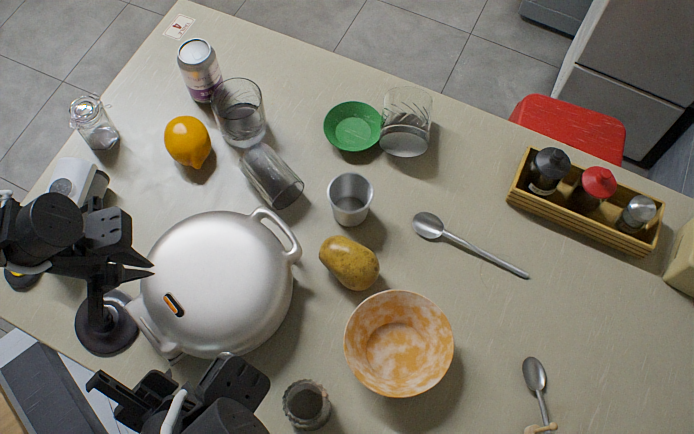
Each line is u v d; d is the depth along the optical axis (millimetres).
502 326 910
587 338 904
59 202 605
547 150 925
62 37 2050
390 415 852
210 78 997
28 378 1321
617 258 960
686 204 1006
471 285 936
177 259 847
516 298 929
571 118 1420
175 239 862
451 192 1002
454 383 873
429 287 933
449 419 851
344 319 909
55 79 1973
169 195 986
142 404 503
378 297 863
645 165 1891
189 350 812
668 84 1534
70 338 882
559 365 886
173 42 1120
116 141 1027
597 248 967
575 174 991
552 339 903
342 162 1020
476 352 892
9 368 1329
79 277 692
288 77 1090
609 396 868
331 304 918
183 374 867
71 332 886
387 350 886
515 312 919
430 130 1051
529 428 823
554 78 2023
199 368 871
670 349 899
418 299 865
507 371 881
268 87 1080
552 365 886
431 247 961
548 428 759
